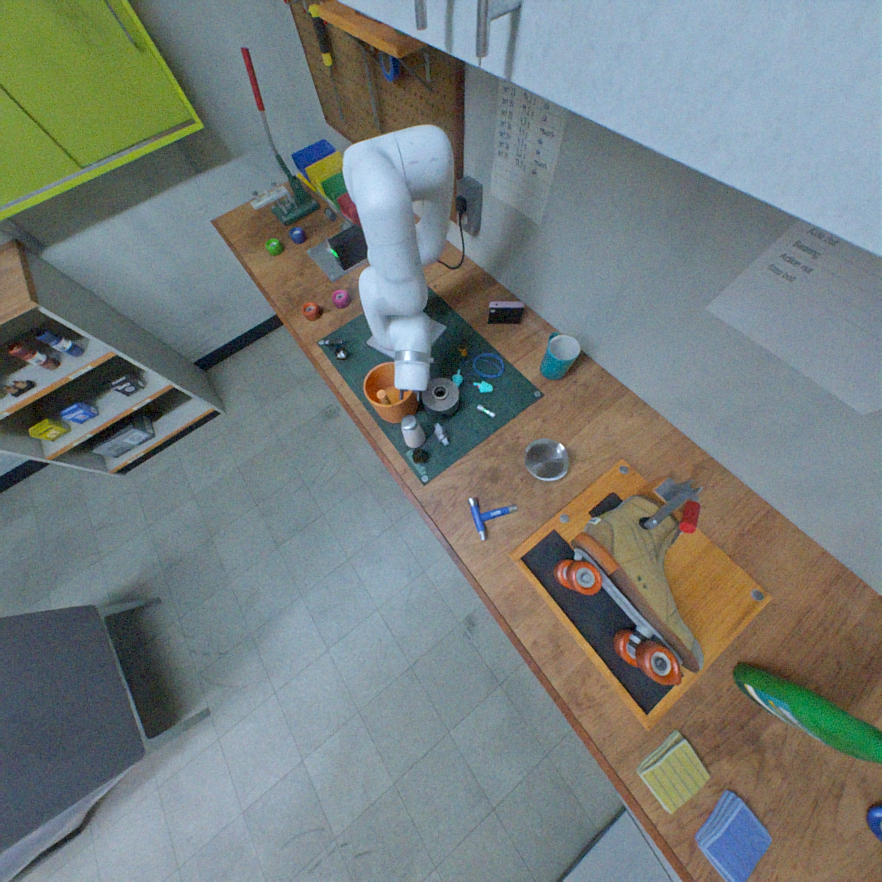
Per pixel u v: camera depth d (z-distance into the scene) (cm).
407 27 32.8
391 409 68.5
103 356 128.8
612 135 47.6
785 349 45.8
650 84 20.4
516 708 125.7
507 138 62.0
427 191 43.9
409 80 71.2
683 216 46.5
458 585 144.4
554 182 59.8
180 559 160.1
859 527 52.4
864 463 46.5
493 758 120.6
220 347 199.5
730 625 54.7
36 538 171.3
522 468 70.3
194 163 131.4
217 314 183.6
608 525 54.6
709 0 16.6
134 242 138.6
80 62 91.5
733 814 46.0
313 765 124.4
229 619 147.4
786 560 59.2
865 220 16.8
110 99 99.2
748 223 41.2
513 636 58.4
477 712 126.3
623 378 75.3
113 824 122.9
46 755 87.6
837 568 58.1
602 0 19.9
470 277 93.8
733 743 50.3
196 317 177.8
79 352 128.7
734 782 48.6
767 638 55.0
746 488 64.7
